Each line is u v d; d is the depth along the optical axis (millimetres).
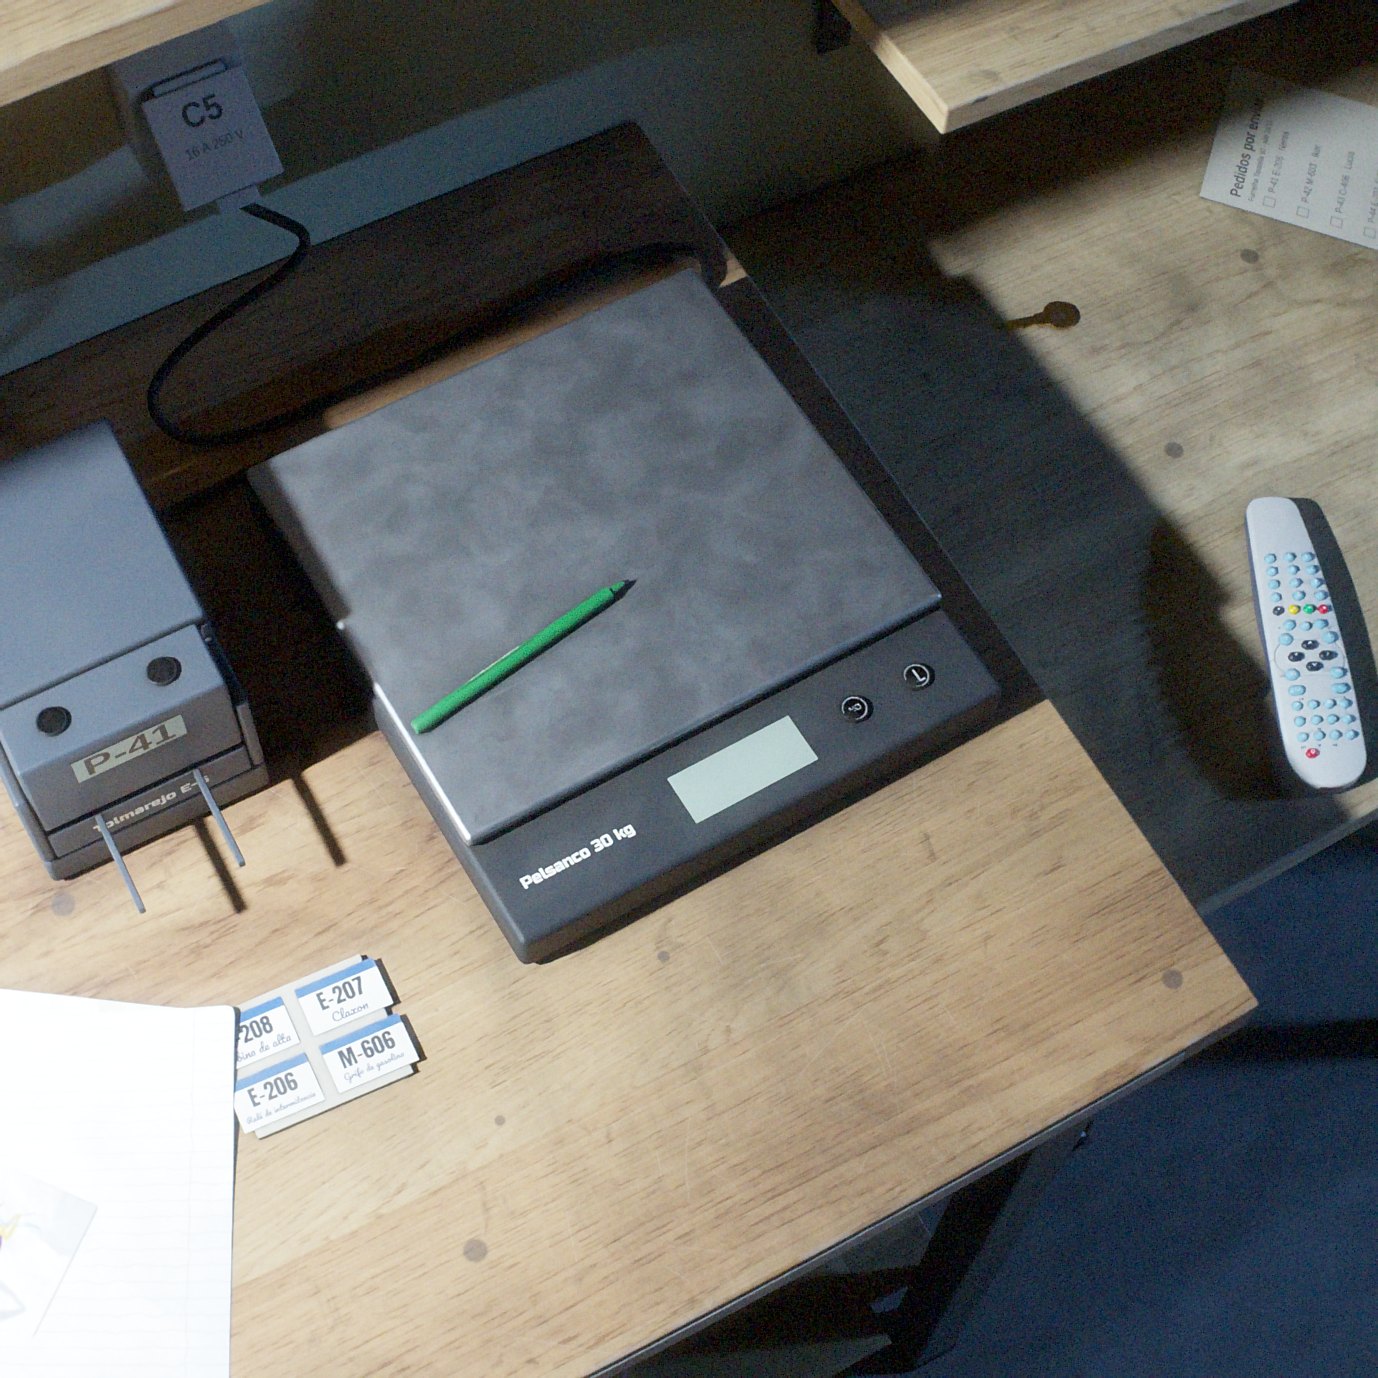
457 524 1264
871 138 1634
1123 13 1239
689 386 1314
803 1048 1173
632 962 1193
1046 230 1638
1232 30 1752
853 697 1229
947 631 1254
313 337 1384
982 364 1576
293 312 1393
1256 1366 1982
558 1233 1121
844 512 1275
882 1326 1836
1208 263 1629
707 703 1214
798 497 1279
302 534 1258
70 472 1183
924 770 1253
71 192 1274
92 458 1187
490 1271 1111
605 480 1281
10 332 1341
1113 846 1234
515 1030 1173
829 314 1593
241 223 1371
